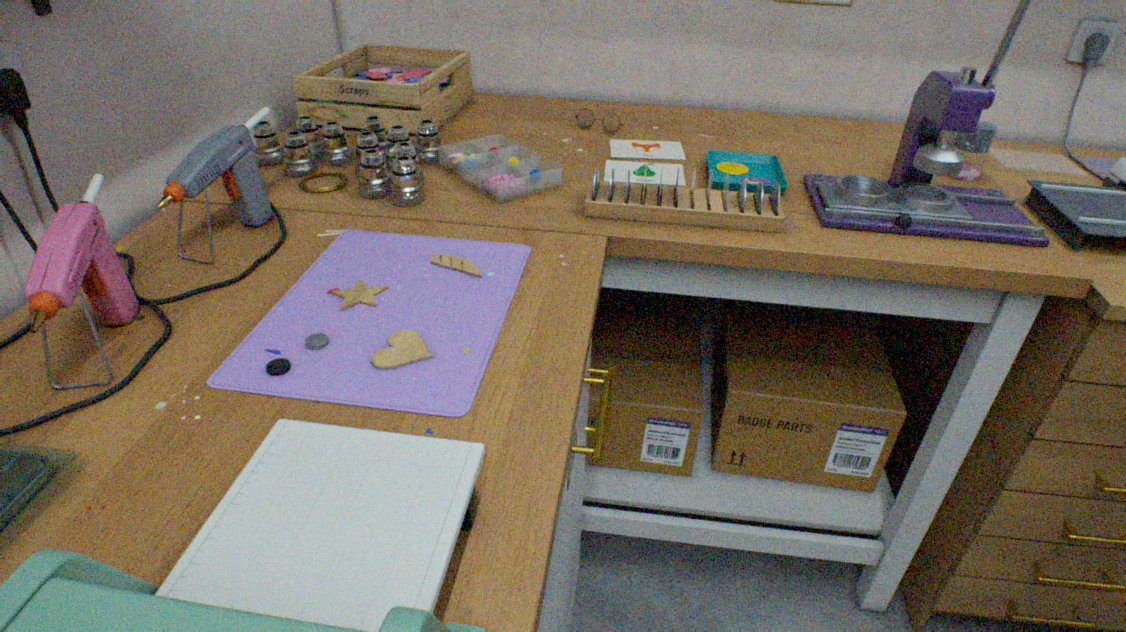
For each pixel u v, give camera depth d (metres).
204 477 0.572
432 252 0.914
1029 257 0.954
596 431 0.793
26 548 0.505
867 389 1.380
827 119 1.475
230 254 0.900
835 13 1.386
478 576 0.501
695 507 1.413
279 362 0.696
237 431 0.620
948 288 0.999
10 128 0.762
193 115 1.082
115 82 0.912
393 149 1.142
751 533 1.365
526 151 1.252
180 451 0.597
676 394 1.414
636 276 1.063
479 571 0.504
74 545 0.509
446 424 0.637
